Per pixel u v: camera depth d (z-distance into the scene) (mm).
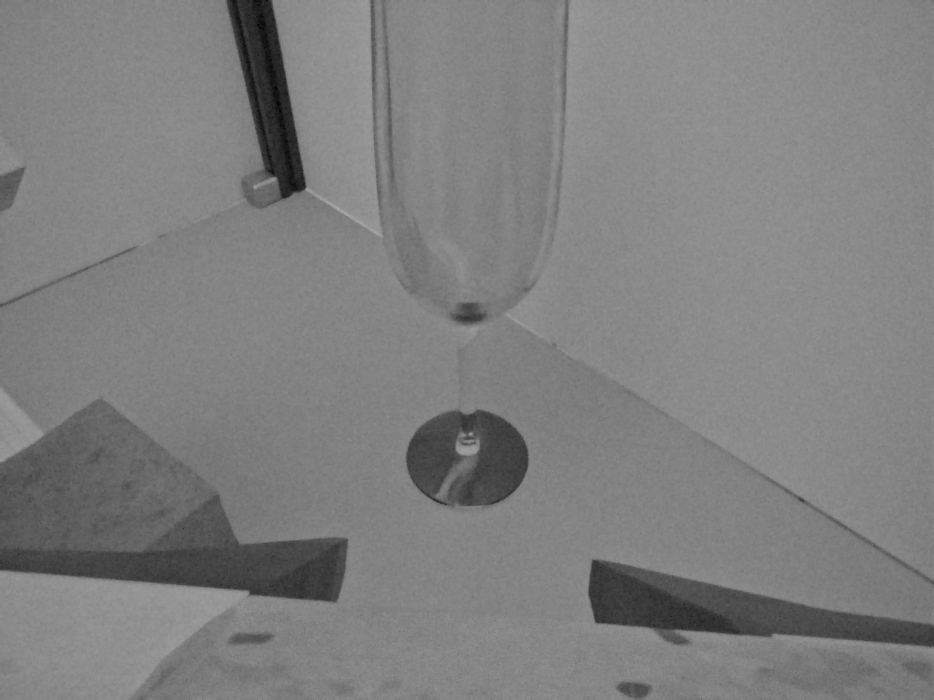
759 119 235
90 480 259
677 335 312
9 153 181
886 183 217
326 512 302
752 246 262
